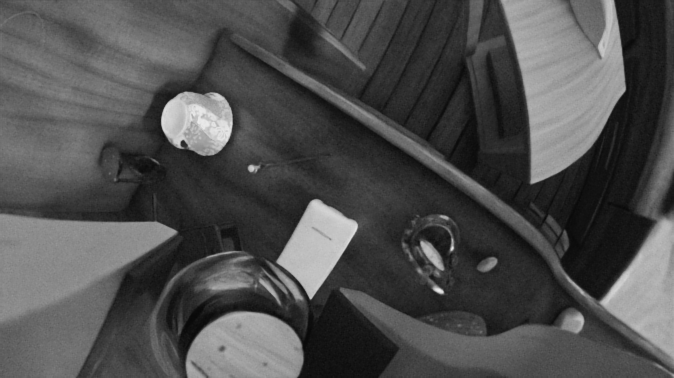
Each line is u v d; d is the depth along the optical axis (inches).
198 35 21.42
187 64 22.01
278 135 16.56
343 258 11.50
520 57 8.33
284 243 14.04
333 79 35.94
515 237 5.54
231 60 21.00
